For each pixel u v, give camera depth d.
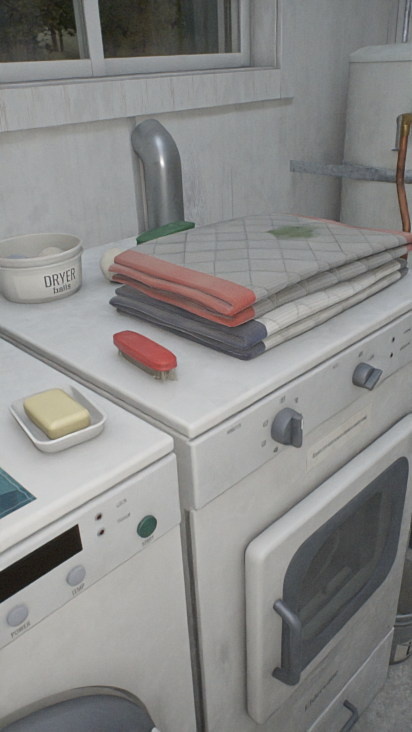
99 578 0.667
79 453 0.665
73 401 0.709
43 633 0.638
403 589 1.853
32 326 0.997
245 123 1.771
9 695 0.631
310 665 1.123
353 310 0.997
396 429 1.122
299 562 0.942
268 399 0.802
